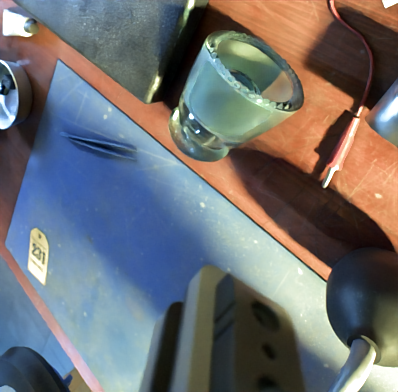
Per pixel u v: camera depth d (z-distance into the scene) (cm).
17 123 56.6
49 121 50.6
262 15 30.2
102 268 47.0
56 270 53.9
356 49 26.1
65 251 51.9
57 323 56.0
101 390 50.8
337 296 22.5
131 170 41.6
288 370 6.3
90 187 46.6
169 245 39.2
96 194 46.0
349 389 18.3
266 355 6.6
